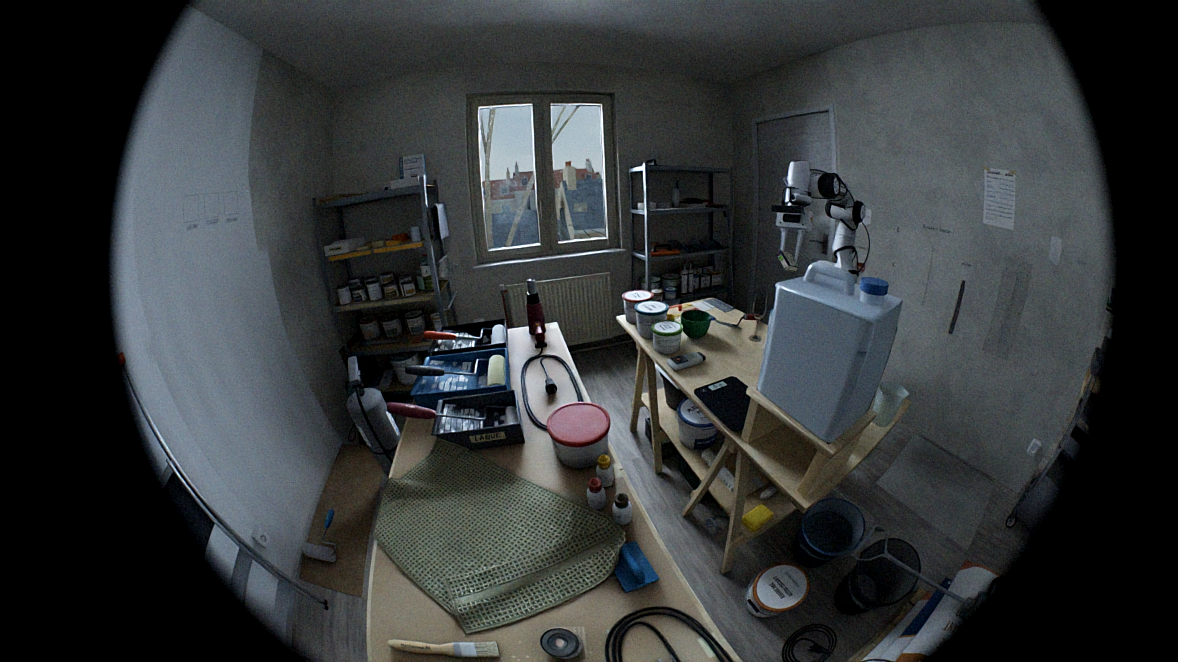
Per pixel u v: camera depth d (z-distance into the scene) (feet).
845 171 5.317
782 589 1.673
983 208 2.396
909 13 2.184
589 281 8.009
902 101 3.502
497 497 1.625
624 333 9.135
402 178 5.757
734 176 9.149
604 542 1.334
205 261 1.447
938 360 3.414
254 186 2.550
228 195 1.900
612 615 0.847
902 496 2.466
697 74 7.750
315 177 4.592
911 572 0.720
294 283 3.821
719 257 9.452
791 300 1.684
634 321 4.620
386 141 5.778
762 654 1.036
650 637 0.695
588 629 0.756
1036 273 1.351
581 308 8.092
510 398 2.606
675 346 3.694
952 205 3.040
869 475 3.214
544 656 0.560
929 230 3.610
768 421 2.146
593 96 7.500
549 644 0.591
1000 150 1.774
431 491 1.555
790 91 6.261
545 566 1.133
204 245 1.422
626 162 7.960
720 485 3.171
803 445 1.959
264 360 2.576
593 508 1.578
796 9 3.560
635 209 8.017
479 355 3.313
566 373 3.273
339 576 1.402
